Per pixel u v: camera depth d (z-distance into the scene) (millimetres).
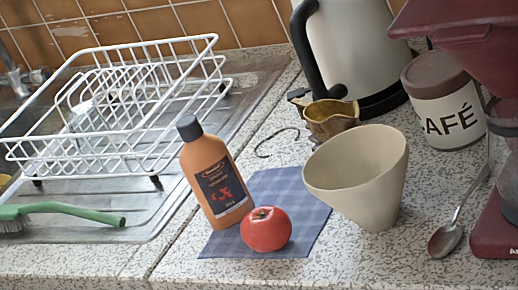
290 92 1825
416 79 1564
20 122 2321
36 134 2318
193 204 1737
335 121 1555
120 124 2075
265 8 2049
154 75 2076
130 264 1665
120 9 2211
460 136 1571
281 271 1509
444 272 1381
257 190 1698
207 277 1563
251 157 1787
